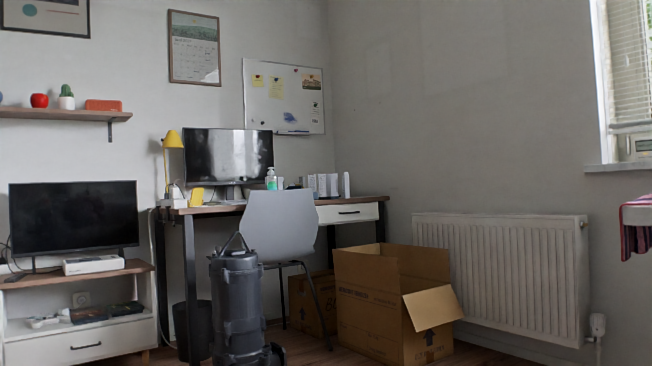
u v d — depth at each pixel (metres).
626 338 1.611
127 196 2.209
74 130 2.216
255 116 2.779
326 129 3.092
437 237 2.191
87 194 2.106
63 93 2.104
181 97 2.533
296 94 2.953
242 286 1.697
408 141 2.527
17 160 2.070
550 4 1.817
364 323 2.091
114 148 2.321
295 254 2.176
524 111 1.936
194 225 2.547
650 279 1.543
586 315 1.666
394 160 2.625
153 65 2.450
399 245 2.330
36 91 2.125
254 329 1.716
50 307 2.122
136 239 2.225
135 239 2.222
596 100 1.683
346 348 2.218
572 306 1.645
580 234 1.658
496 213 2.020
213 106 2.639
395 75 2.596
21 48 2.093
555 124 1.822
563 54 1.782
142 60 2.418
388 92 2.650
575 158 1.758
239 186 2.712
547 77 1.843
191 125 2.560
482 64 2.105
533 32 1.886
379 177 2.739
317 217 2.232
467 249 2.047
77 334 1.844
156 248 2.368
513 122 1.982
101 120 2.265
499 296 1.912
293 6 2.980
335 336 2.410
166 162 2.472
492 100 2.068
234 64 2.724
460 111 2.222
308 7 3.048
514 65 1.967
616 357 1.641
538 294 1.758
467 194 2.202
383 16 2.663
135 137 2.383
